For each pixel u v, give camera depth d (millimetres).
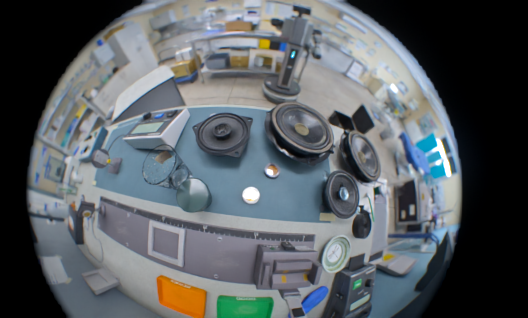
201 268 214
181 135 285
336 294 175
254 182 262
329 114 1425
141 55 947
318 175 268
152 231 219
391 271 309
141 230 224
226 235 228
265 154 275
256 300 199
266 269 154
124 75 942
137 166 269
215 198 255
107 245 219
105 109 986
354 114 1102
